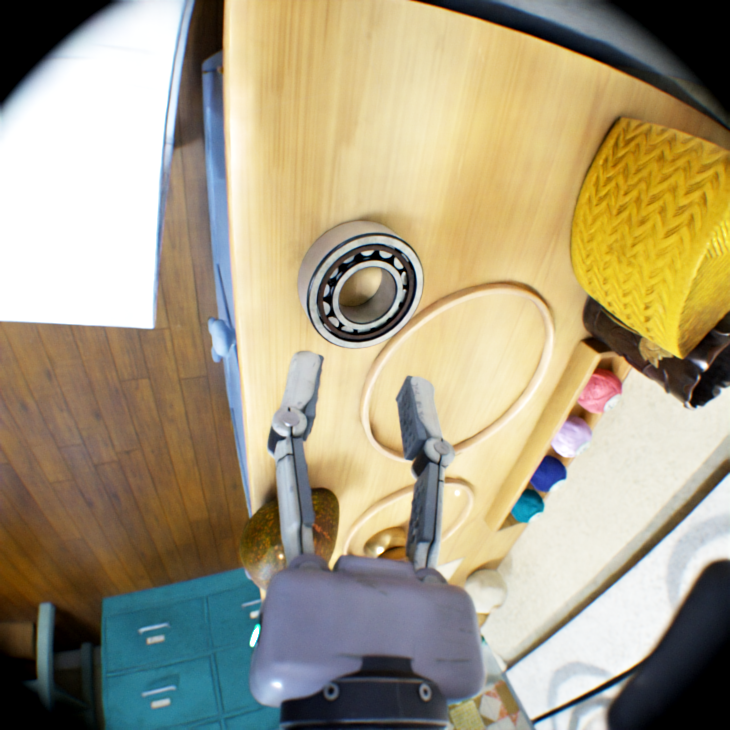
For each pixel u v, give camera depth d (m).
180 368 1.151
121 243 0.228
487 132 0.212
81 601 1.687
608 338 0.327
